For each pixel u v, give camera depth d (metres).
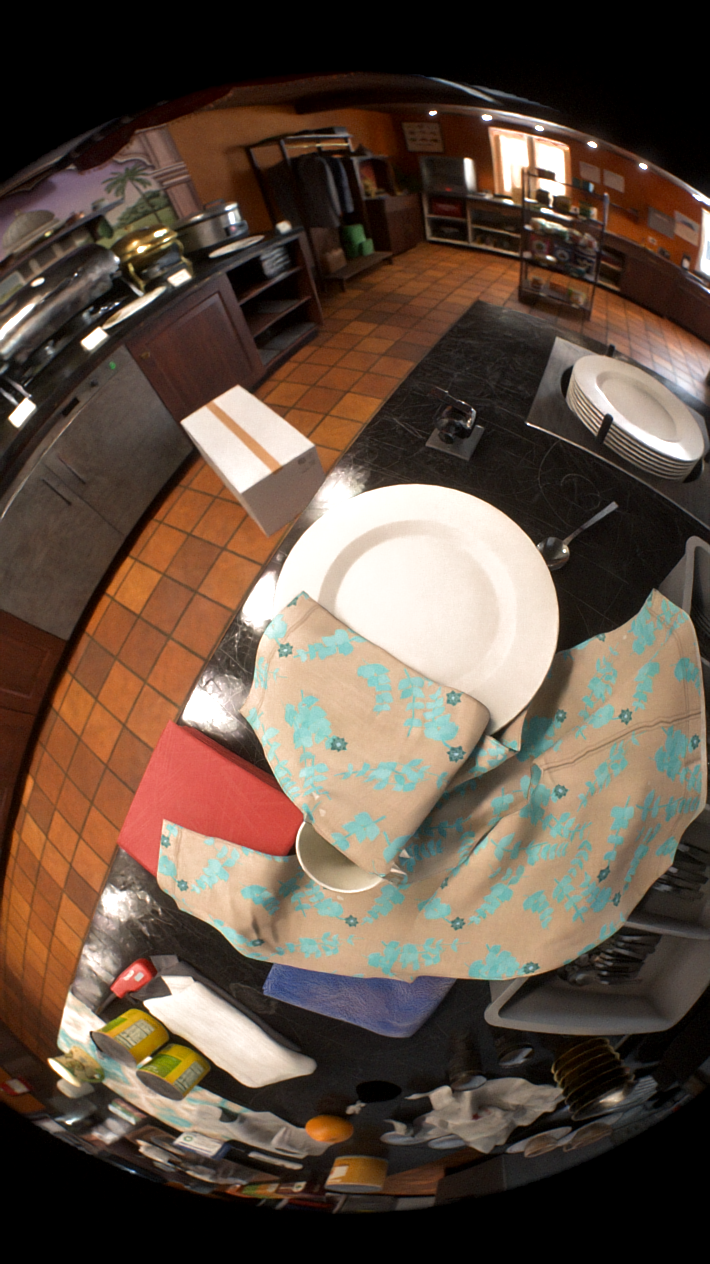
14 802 1.382
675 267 1.033
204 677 0.434
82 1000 0.313
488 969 0.238
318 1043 0.282
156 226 0.711
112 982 0.328
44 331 0.724
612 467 0.434
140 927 0.356
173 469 1.592
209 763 0.357
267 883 0.315
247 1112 0.219
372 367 1.771
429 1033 0.272
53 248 0.589
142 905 0.366
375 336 1.875
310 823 0.282
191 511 1.642
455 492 0.393
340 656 0.370
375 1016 0.278
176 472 1.700
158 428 1.377
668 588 0.340
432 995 0.271
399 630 0.379
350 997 0.297
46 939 1.153
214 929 0.350
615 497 0.421
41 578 1.194
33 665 1.297
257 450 1.296
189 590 1.525
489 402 0.491
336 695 0.351
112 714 1.435
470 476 0.456
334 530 0.403
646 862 0.245
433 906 0.302
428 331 1.841
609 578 0.395
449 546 0.395
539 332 0.543
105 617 1.567
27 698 1.307
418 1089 0.229
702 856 0.248
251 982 0.323
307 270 1.405
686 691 0.254
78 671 1.519
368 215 1.809
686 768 0.242
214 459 1.319
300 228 1.075
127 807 1.316
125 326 0.872
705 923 0.217
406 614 0.382
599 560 0.402
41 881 1.258
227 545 1.555
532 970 0.208
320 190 1.148
